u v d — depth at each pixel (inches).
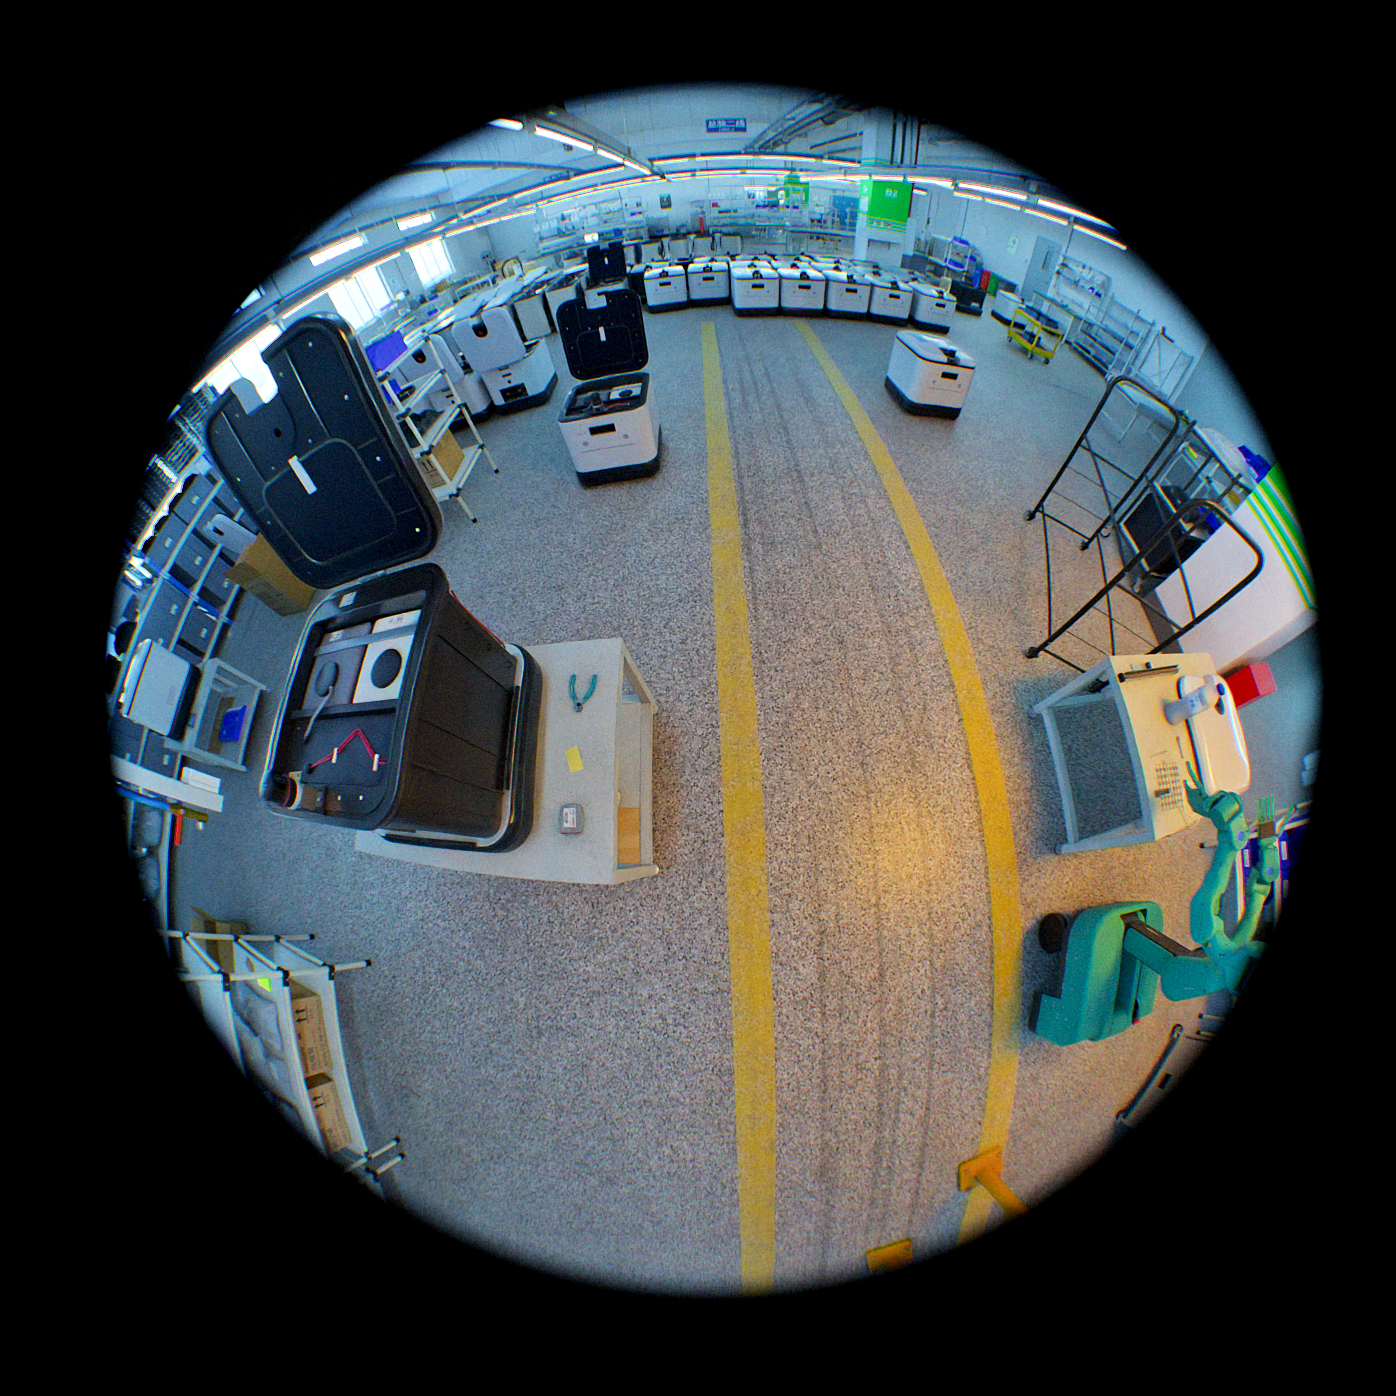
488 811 32.67
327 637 29.06
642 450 85.21
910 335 87.89
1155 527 62.17
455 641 30.12
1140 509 65.92
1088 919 38.87
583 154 187.41
